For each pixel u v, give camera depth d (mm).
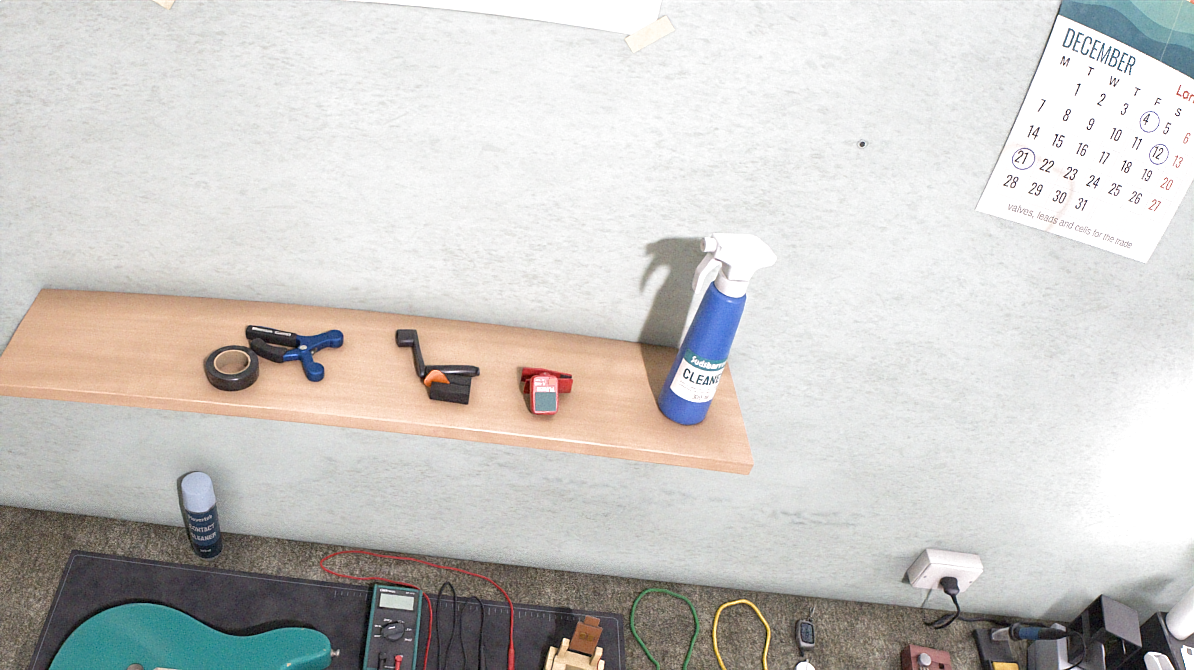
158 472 1349
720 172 813
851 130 739
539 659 1292
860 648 1297
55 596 1356
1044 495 1080
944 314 884
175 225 973
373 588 1337
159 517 1446
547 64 757
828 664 1280
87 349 991
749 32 687
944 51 643
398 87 802
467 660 1292
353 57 782
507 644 1309
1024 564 1214
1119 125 627
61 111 863
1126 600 1241
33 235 1006
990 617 1329
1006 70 634
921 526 1186
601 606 1357
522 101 794
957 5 602
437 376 930
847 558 1276
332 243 968
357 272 996
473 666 1285
